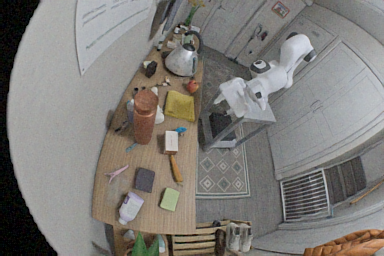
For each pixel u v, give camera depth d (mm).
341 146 1129
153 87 625
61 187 101
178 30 1164
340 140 1172
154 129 553
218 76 2493
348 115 1141
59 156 117
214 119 1536
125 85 539
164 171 482
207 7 2123
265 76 500
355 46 1041
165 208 383
